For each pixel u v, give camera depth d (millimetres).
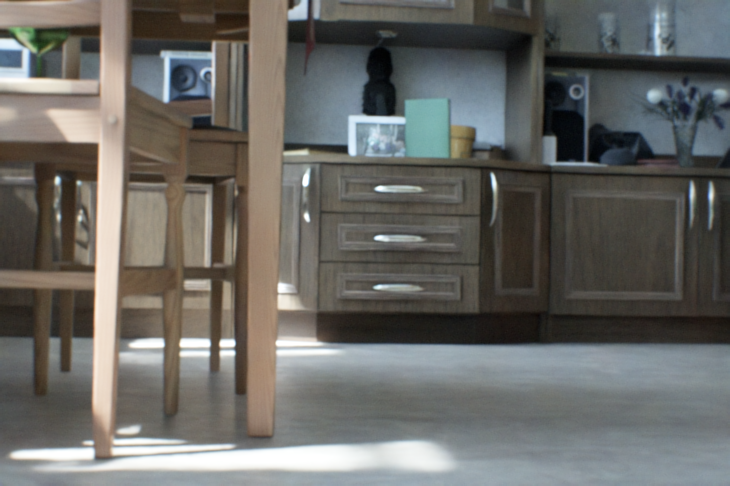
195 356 2674
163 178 2305
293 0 2091
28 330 3115
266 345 1547
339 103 3691
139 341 3062
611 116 3787
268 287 1547
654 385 2262
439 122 3309
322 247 3055
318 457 1408
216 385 2121
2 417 1681
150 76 3627
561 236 3253
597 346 3196
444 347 3062
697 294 3303
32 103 1404
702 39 3823
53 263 2014
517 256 3177
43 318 1924
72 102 1404
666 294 3282
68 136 1404
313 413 1785
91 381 2145
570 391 2136
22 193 3095
